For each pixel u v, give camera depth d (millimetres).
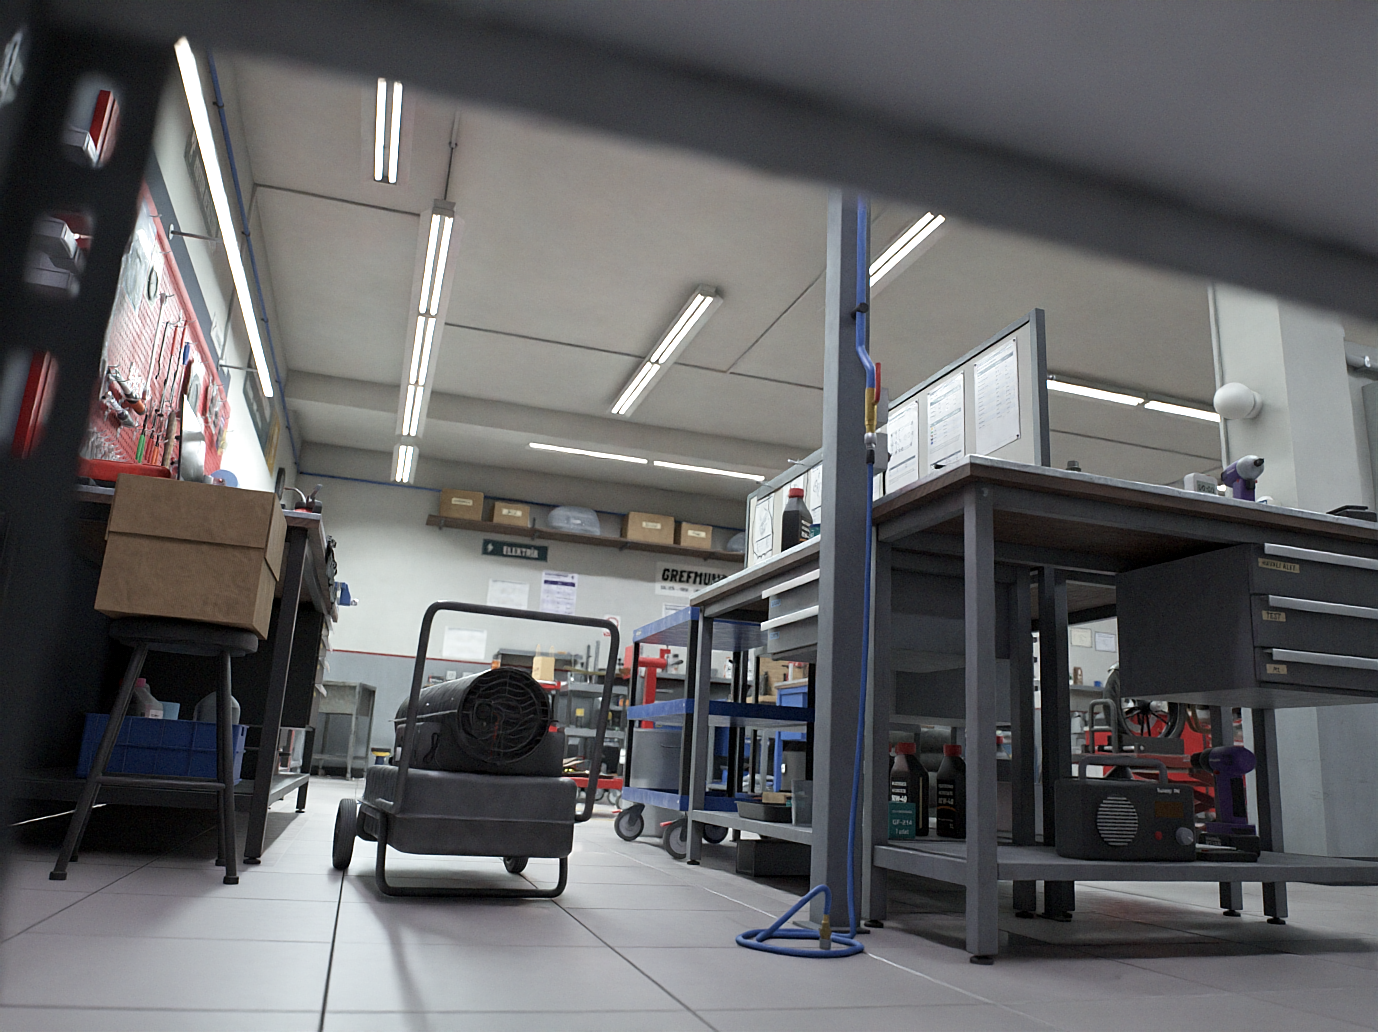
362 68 283
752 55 310
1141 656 2358
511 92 296
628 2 291
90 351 249
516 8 295
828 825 2054
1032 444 2659
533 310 7015
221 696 2238
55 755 3315
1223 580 2151
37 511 237
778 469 9534
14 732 225
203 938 1523
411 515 10476
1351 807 3585
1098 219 356
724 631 3828
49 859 2264
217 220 4750
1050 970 1683
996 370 2866
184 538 2202
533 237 6026
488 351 7772
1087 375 7550
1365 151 334
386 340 7667
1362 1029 1314
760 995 1392
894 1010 1342
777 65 314
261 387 6957
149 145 264
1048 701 2450
